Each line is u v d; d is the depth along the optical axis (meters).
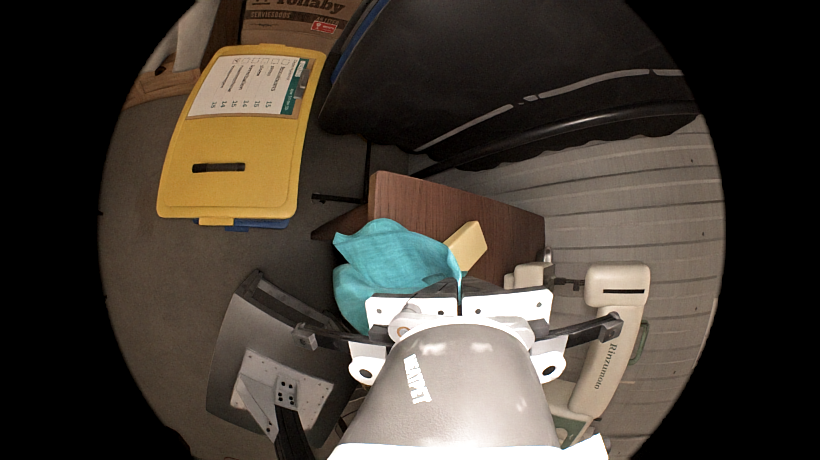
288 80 0.345
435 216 0.269
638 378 0.168
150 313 0.259
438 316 0.072
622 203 0.333
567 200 0.486
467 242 0.271
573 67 0.164
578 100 0.241
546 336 0.069
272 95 0.327
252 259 0.689
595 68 0.142
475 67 0.236
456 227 0.292
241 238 0.663
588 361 0.185
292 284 0.790
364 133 0.488
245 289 0.402
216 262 0.579
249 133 0.311
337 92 0.321
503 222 0.374
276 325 0.366
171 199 0.196
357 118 0.400
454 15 0.142
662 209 0.212
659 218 0.223
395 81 0.287
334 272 0.243
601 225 0.390
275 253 0.755
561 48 0.140
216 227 0.588
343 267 0.232
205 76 0.194
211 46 0.246
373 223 0.219
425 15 0.146
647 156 0.238
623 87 0.140
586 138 0.357
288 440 0.177
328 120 0.396
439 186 0.277
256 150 0.326
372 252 0.213
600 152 0.374
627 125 0.224
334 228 0.459
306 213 0.849
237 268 0.642
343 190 0.958
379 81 0.286
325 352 0.426
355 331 0.720
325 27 0.469
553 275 0.327
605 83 0.161
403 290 0.174
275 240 0.759
